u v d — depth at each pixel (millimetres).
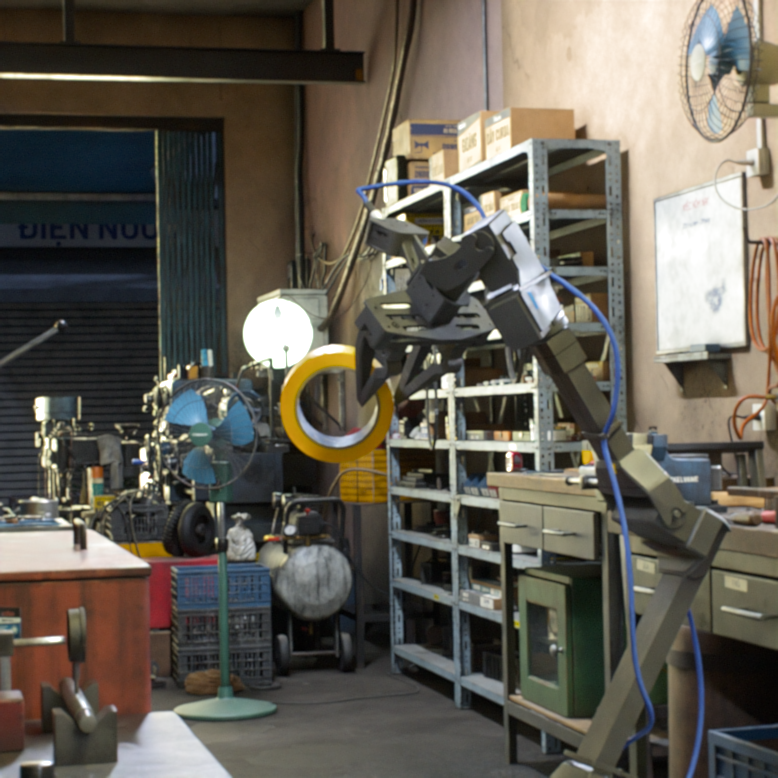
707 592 3704
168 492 9024
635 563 4078
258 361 9313
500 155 6268
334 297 10346
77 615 1918
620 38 6073
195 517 8023
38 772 1486
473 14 7672
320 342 9966
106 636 2163
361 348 1746
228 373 11145
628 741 1713
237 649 7568
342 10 10031
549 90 6764
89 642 2158
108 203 12629
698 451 4872
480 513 7604
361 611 8025
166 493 9099
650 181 5844
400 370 1730
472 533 7285
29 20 10854
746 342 5159
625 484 1707
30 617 2142
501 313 1663
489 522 7574
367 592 9691
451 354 1774
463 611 6882
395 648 7790
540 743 6108
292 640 8603
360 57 9480
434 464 8270
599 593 5320
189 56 9264
